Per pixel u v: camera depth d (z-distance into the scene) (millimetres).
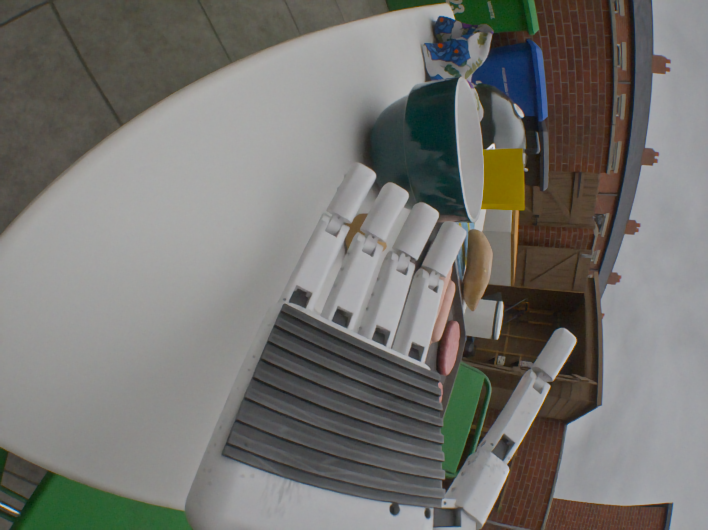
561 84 2044
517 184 410
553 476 2617
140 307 97
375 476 74
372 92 235
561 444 2853
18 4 232
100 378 81
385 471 77
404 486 74
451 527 76
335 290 131
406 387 106
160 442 100
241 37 828
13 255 55
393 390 100
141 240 96
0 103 290
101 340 83
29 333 59
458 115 250
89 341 78
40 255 63
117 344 88
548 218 3303
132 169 90
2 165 330
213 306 127
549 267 3398
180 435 109
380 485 71
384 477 75
